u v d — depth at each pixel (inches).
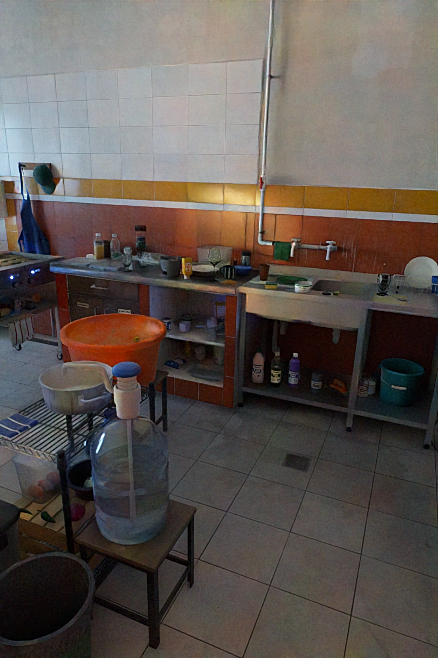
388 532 85.40
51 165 158.49
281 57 120.21
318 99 119.64
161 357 141.41
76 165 154.48
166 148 139.96
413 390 116.79
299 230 131.22
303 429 119.44
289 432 117.89
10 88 155.94
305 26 115.94
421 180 115.72
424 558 79.74
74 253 165.67
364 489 97.03
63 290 141.13
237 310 120.21
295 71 119.86
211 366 139.52
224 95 128.51
